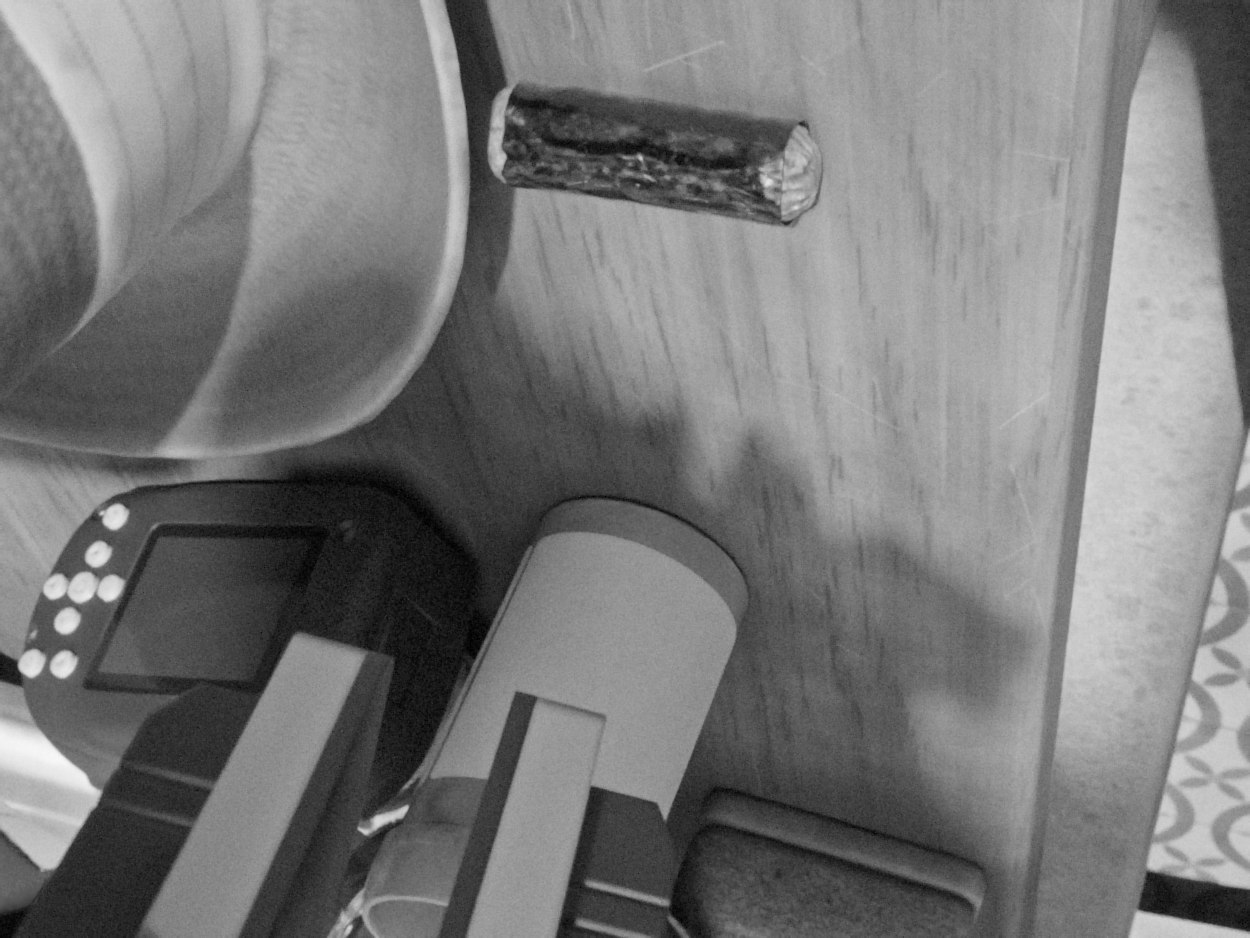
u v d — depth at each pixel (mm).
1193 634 670
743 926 438
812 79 261
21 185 245
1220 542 694
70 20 242
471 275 320
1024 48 246
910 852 449
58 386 368
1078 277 279
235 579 376
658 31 262
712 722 430
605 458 354
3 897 529
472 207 305
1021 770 407
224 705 129
